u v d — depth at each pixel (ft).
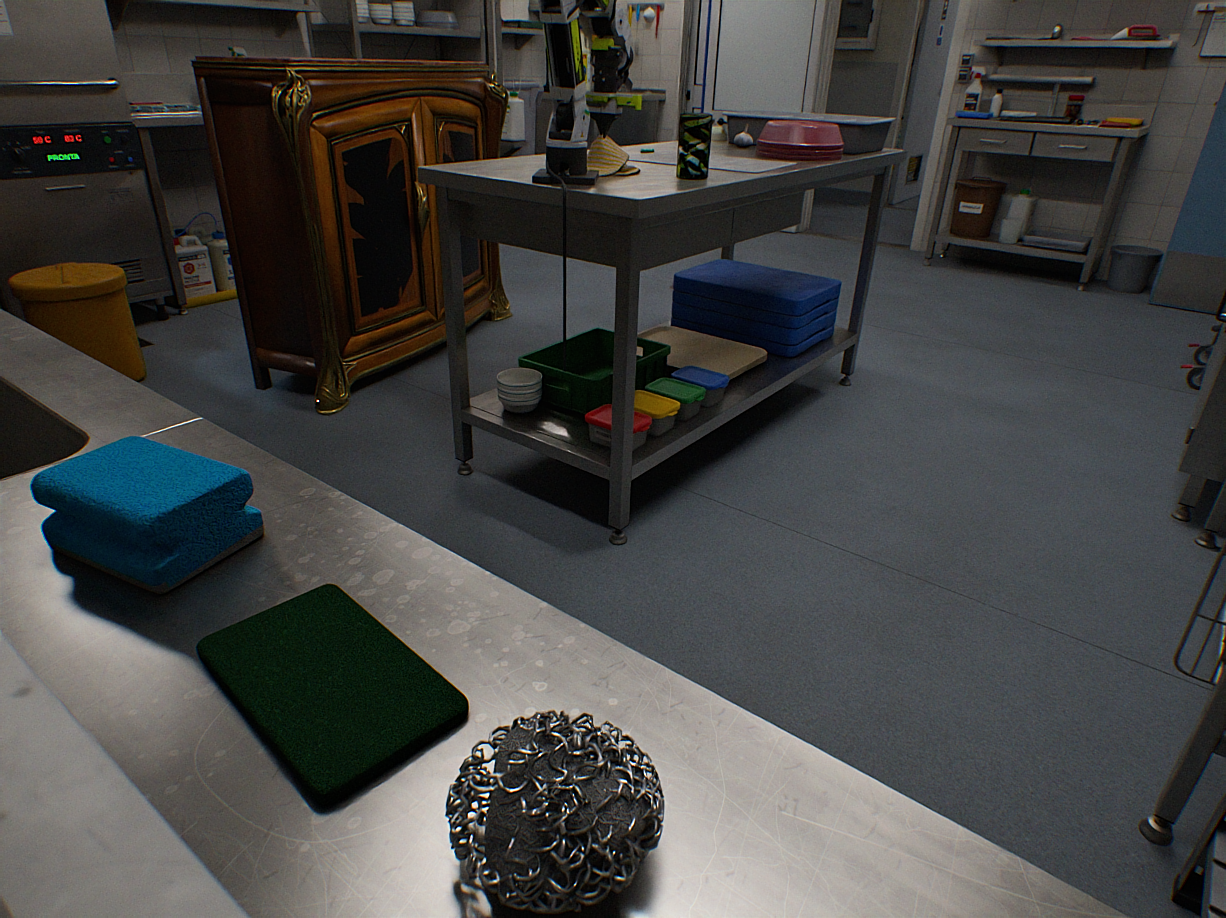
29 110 9.717
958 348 11.646
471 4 16.173
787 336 8.813
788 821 0.941
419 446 8.263
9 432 2.279
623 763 0.871
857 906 0.848
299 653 1.148
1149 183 14.812
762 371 8.499
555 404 7.444
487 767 1.001
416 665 1.130
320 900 0.839
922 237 17.687
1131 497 7.659
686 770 1.005
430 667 1.128
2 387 2.151
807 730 4.861
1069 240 15.585
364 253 9.010
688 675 5.271
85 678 1.124
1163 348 11.897
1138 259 14.519
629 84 6.359
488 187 6.020
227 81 7.861
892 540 6.848
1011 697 5.163
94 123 10.318
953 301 14.020
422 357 10.709
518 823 0.805
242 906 0.830
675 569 6.372
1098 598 6.165
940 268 16.340
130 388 2.087
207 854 0.883
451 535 6.741
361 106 8.452
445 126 9.884
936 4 21.782
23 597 1.286
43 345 2.369
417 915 0.827
